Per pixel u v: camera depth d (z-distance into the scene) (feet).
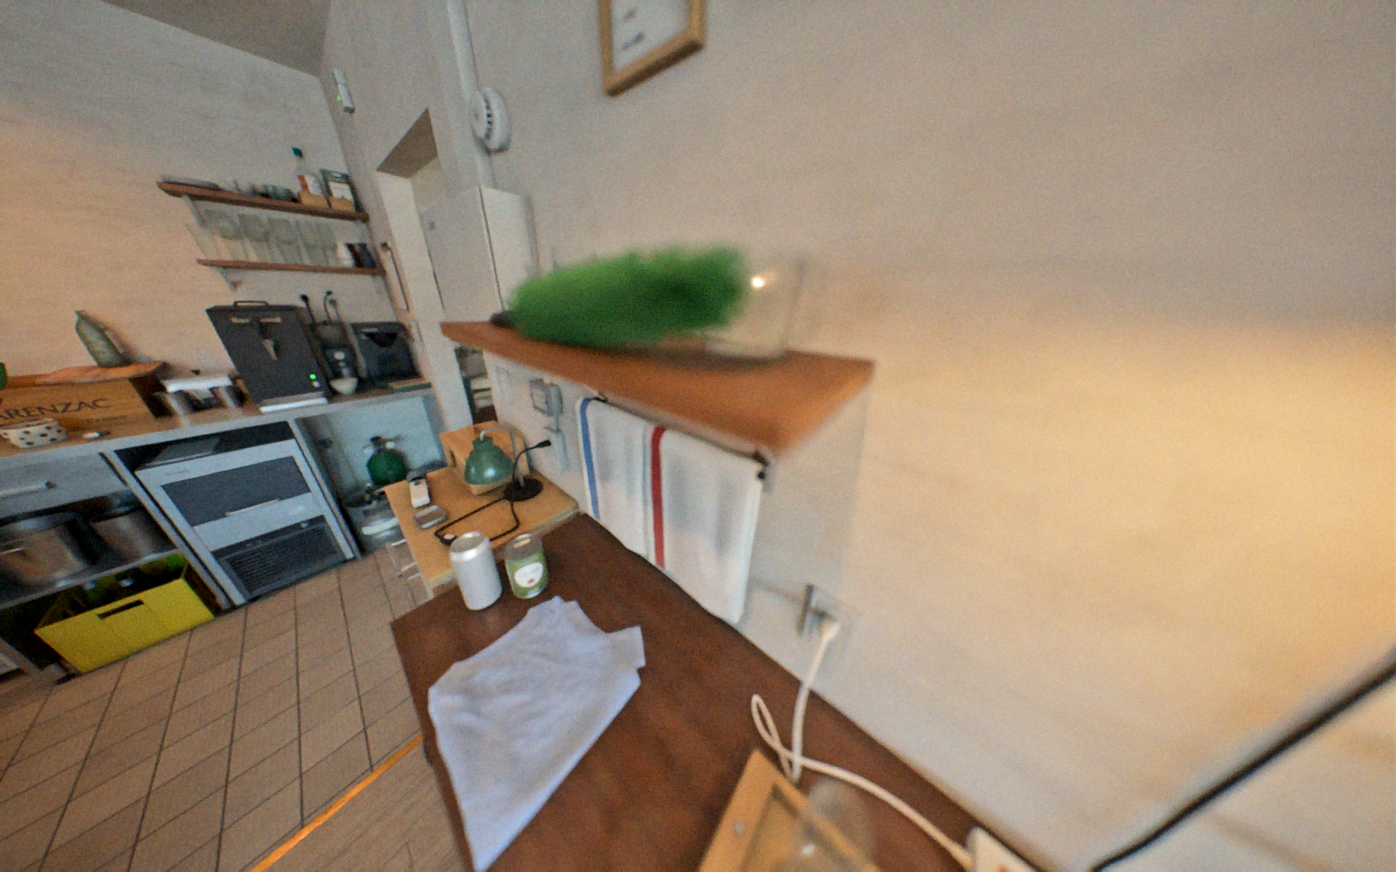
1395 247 0.543
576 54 1.578
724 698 1.673
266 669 4.183
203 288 4.834
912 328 1.008
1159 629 0.843
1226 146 0.612
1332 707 0.687
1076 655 0.969
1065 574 0.934
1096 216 0.728
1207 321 0.675
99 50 3.891
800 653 1.721
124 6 3.897
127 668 4.138
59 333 4.131
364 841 2.925
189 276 4.722
